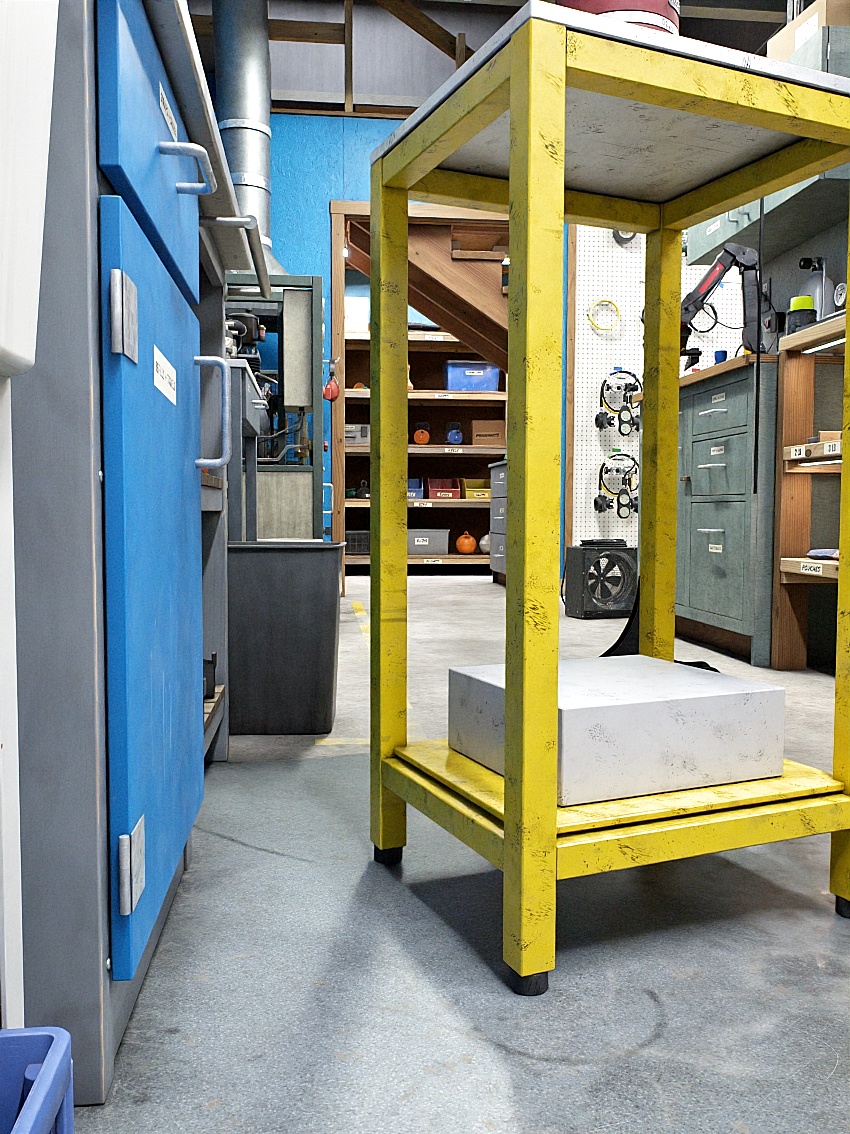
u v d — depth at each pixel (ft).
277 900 3.596
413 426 22.923
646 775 3.269
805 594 8.901
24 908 2.302
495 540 19.139
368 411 22.783
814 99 3.145
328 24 15.924
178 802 3.209
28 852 2.296
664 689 3.457
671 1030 2.704
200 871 3.882
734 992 2.919
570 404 16.576
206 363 3.671
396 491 3.883
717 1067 2.525
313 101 22.558
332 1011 2.800
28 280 1.814
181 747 3.284
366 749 5.915
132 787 2.412
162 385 2.889
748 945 3.236
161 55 2.940
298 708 6.259
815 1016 2.782
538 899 2.877
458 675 3.834
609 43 2.821
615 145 3.654
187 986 2.944
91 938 2.324
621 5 3.352
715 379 9.854
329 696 6.296
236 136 14.277
